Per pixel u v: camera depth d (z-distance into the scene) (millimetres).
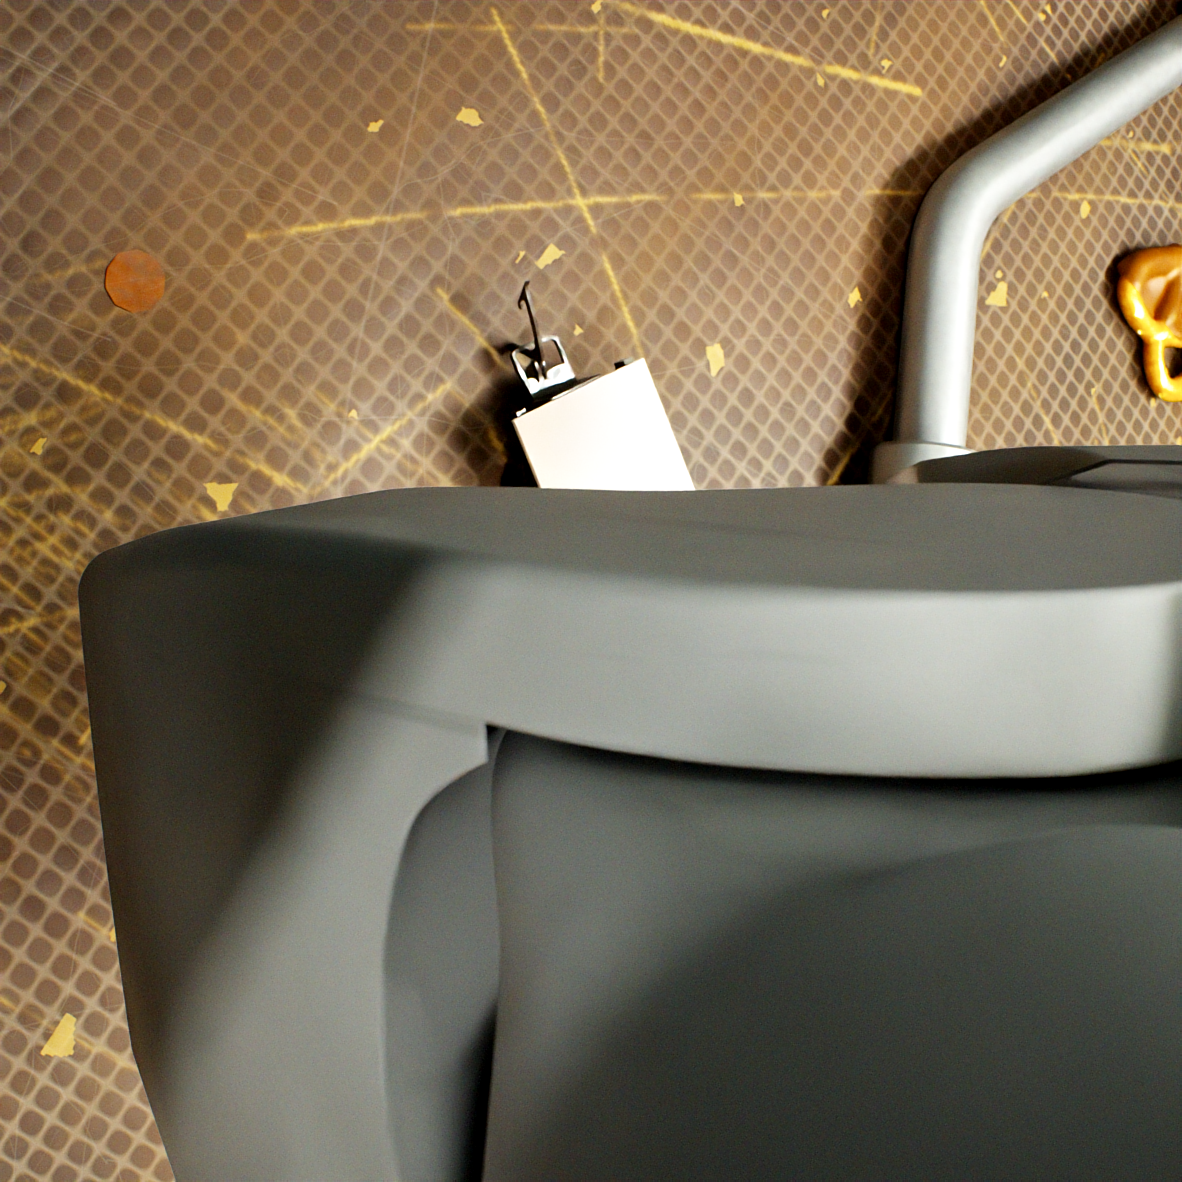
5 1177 248
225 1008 132
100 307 263
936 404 343
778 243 344
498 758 109
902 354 351
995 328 380
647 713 95
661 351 326
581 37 317
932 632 89
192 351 272
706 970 77
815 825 86
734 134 338
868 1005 65
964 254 348
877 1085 59
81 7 261
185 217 272
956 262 347
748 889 82
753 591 92
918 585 90
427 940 118
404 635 107
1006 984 62
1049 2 398
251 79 279
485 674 103
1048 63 396
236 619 119
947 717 89
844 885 77
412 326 295
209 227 274
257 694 119
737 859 84
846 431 353
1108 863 71
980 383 377
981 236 353
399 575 106
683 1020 74
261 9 280
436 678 106
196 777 129
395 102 294
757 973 73
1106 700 89
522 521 115
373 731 111
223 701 123
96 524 262
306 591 113
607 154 320
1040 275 390
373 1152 120
